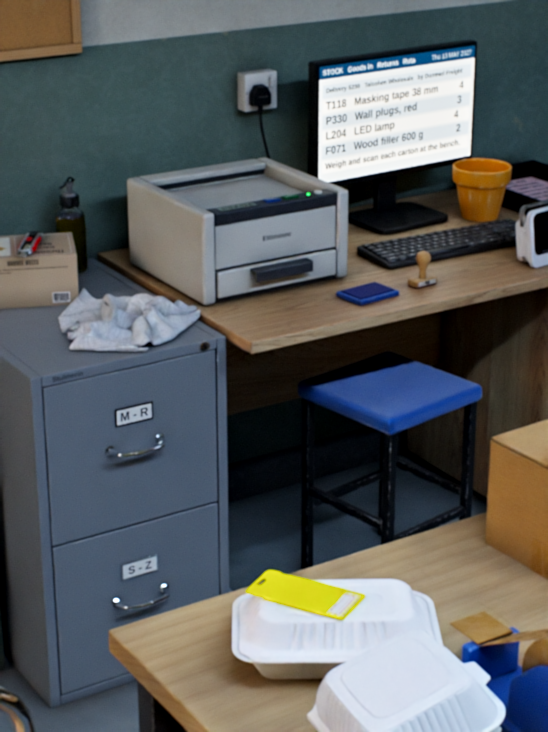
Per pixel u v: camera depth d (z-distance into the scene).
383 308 3.239
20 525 3.115
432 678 1.499
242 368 3.716
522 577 1.939
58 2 3.338
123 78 3.491
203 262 3.206
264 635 1.702
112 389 3.014
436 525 3.556
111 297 3.250
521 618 1.849
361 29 3.791
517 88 4.112
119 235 3.611
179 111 3.594
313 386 3.505
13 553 3.184
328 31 3.742
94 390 2.993
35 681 3.225
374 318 3.203
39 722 3.132
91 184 3.532
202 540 3.248
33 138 3.421
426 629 1.742
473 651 1.674
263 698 1.695
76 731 3.103
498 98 4.088
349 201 3.934
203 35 3.565
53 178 3.476
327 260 3.368
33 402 2.930
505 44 4.044
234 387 3.721
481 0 3.958
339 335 3.842
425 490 4.096
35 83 3.383
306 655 1.694
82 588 3.123
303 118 3.782
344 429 4.162
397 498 4.053
